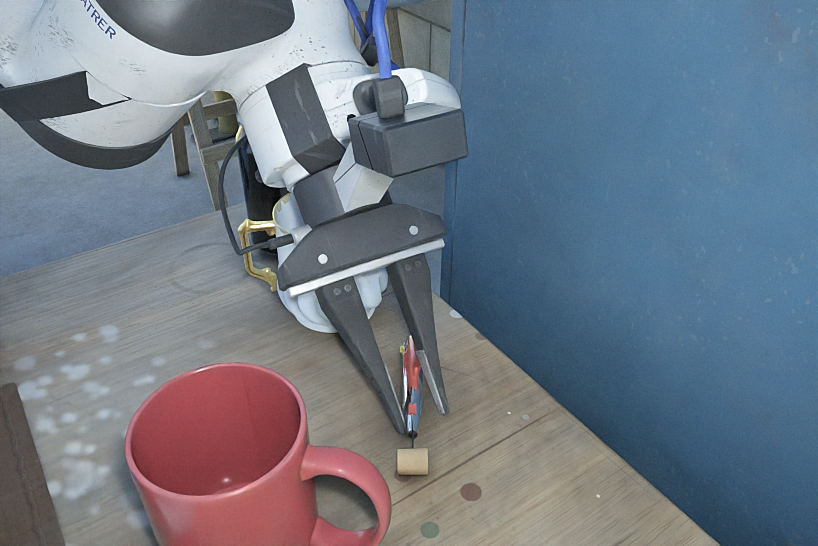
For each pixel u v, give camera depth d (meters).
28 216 2.238
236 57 0.378
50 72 0.379
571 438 0.432
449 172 0.571
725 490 0.429
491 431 0.436
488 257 0.562
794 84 0.309
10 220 2.218
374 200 0.409
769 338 0.365
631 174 0.406
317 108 0.390
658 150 0.384
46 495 0.395
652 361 0.444
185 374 0.339
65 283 0.557
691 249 0.388
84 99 0.380
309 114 0.392
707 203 0.369
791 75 0.309
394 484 0.405
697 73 0.348
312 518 0.345
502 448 0.426
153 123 0.406
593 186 0.436
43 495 0.395
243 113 0.420
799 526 0.390
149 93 0.372
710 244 0.376
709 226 0.373
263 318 0.523
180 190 2.373
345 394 0.461
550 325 0.523
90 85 0.370
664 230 0.400
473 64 0.494
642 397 0.464
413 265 0.434
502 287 0.560
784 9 0.302
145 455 0.328
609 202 0.429
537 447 0.426
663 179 0.388
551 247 0.491
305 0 0.404
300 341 0.503
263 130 0.407
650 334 0.438
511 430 0.437
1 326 0.515
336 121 0.392
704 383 0.414
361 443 0.429
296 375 0.475
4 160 2.544
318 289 0.419
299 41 0.400
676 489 0.466
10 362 0.484
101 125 0.399
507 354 0.588
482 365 0.483
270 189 0.538
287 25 0.387
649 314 0.432
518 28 0.444
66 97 0.382
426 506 0.393
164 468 0.350
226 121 2.666
